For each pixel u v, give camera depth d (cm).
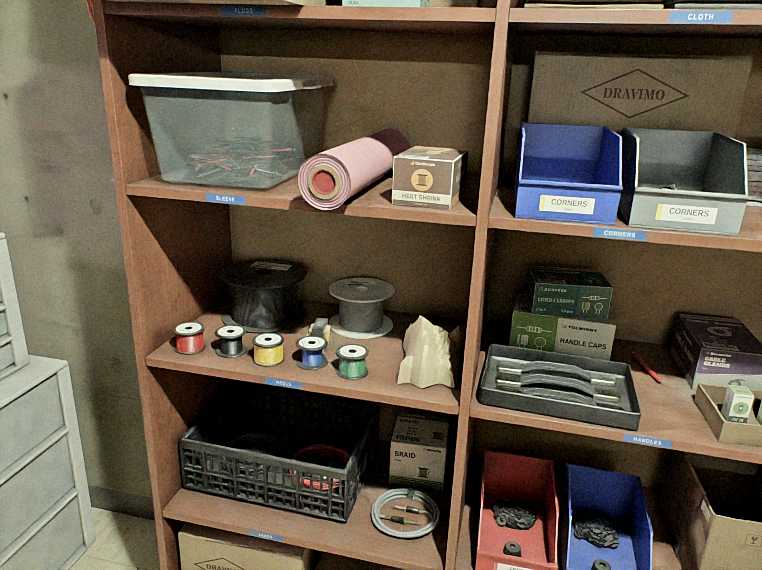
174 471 137.5
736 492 134.6
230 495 137.1
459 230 136.9
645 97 108.3
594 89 109.6
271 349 118.2
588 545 127.9
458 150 107.0
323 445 151.8
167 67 117.5
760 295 126.2
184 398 138.1
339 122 135.3
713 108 106.4
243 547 136.0
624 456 145.7
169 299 127.3
